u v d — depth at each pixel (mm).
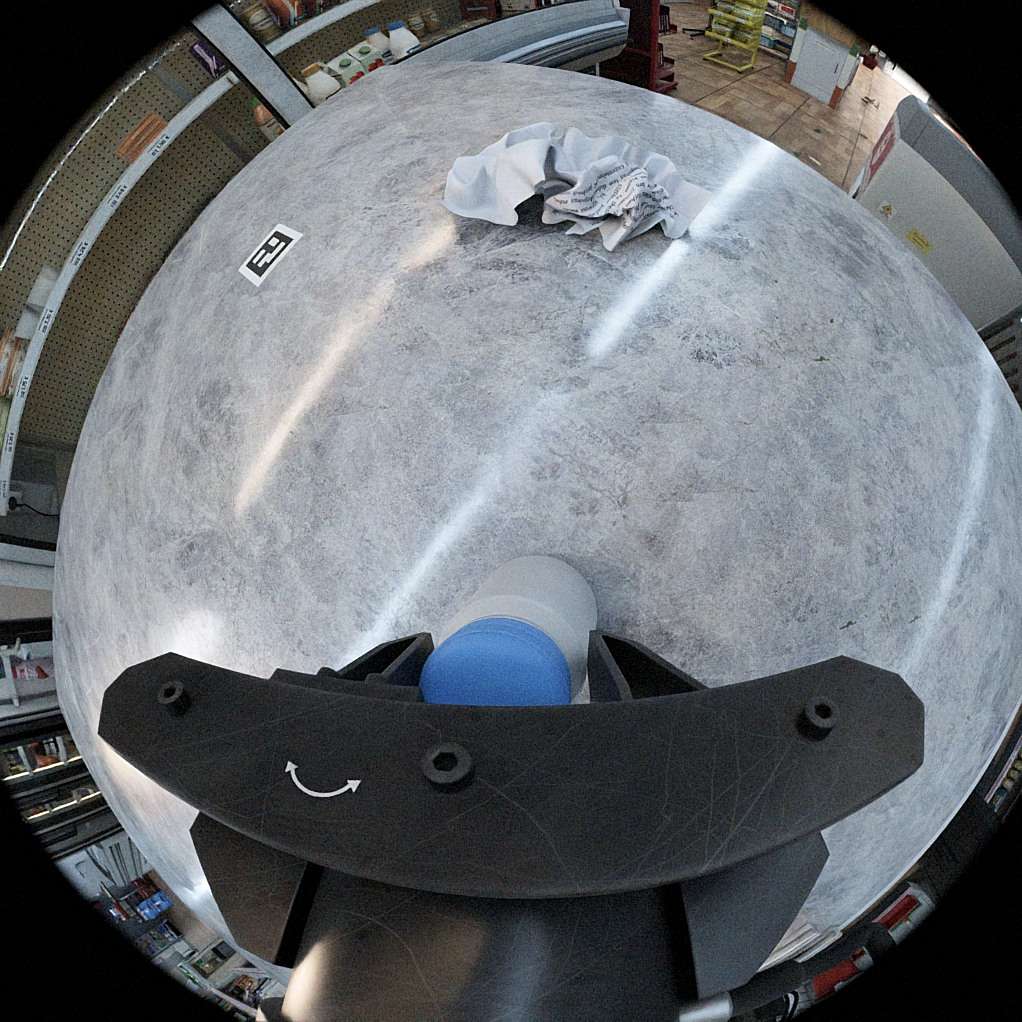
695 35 1021
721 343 182
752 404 177
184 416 249
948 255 411
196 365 253
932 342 149
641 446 186
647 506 183
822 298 171
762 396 176
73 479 318
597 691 86
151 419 263
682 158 194
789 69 778
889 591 151
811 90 834
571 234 202
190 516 237
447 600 196
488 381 202
